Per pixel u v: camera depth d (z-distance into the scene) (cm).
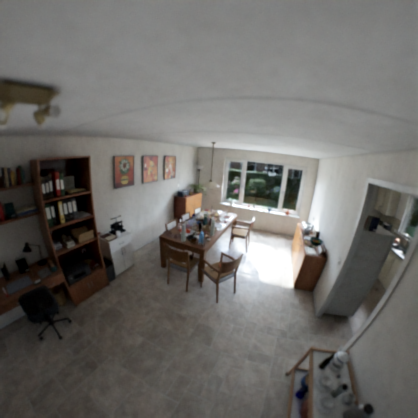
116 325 187.6
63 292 196.5
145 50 37.7
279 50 34.0
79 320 176.6
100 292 241.8
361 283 180.6
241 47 35.9
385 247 158.1
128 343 164.6
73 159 216.6
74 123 129.7
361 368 72.1
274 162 506.2
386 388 44.6
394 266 226.9
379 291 236.7
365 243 171.6
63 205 183.1
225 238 494.9
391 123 54.9
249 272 341.9
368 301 219.3
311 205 475.8
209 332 199.1
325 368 87.8
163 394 109.4
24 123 91.5
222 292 281.9
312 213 444.9
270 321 216.3
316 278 265.7
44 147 169.2
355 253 180.1
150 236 437.6
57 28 20.1
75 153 218.1
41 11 14.5
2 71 26.5
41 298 124.7
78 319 177.6
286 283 303.7
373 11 12.6
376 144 104.1
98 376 111.5
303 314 222.5
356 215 177.1
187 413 92.5
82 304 206.3
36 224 174.9
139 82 61.9
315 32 23.1
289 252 424.5
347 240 190.7
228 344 180.2
